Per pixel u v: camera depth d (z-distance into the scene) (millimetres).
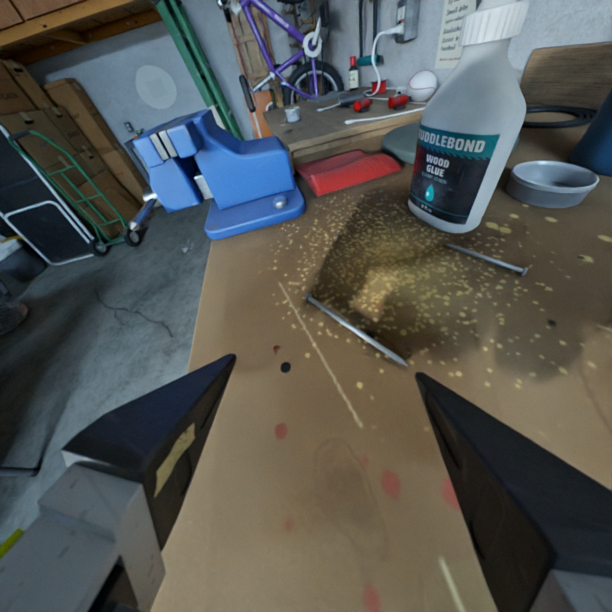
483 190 149
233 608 68
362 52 869
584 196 167
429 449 88
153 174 235
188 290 1446
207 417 79
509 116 118
